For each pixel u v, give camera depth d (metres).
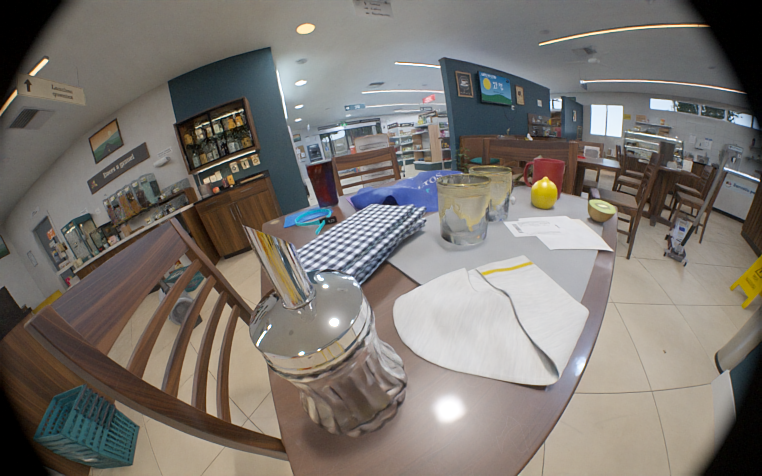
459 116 2.578
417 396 0.121
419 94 6.040
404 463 0.080
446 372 0.133
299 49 1.965
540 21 1.193
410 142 6.884
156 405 0.114
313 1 1.071
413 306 0.192
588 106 3.739
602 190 1.123
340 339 0.059
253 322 0.066
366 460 0.084
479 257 0.248
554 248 0.224
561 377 0.096
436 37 2.099
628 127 2.803
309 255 0.260
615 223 0.241
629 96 2.304
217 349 0.999
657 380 0.264
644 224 1.171
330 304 0.067
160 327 0.206
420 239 0.322
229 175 2.217
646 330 0.464
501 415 0.092
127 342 0.998
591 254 0.191
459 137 2.725
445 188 0.254
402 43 2.292
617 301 0.696
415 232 0.348
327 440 0.098
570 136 4.101
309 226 0.495
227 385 0.279
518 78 2.632
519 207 0.370
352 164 1.136
